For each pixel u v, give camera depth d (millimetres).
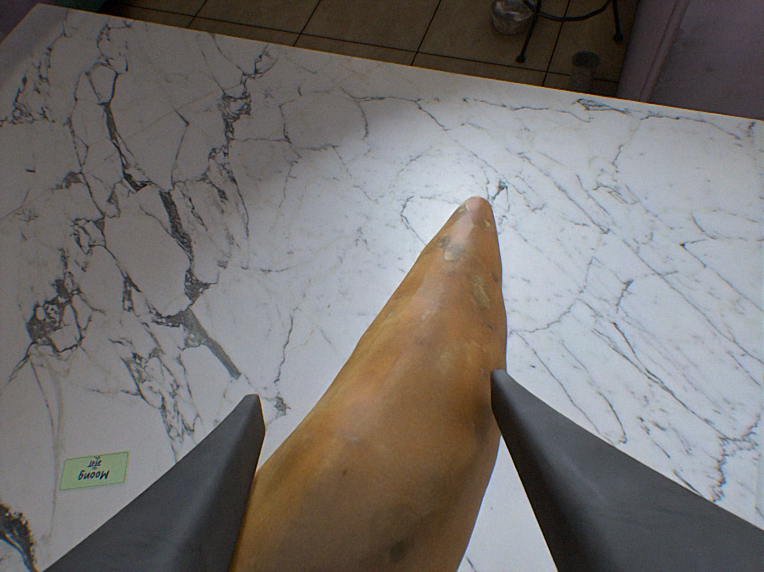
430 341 150
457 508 132
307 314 466
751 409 396
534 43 1740
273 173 540
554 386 417
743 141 501
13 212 550
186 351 461
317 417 139
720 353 416
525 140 527
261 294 479
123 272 504
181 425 432
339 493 124
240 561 119
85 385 456
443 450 134
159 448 426
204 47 635
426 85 573
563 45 1723
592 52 1552
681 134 512
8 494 422
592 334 433
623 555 78
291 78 598
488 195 502
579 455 102
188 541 90
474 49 1755
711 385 406
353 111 567
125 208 538
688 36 567
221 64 619
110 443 432
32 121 606
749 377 406
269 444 419
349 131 555
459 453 136
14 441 440
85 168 567
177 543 89
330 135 555
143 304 486
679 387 408
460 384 145
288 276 485
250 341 459
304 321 463
